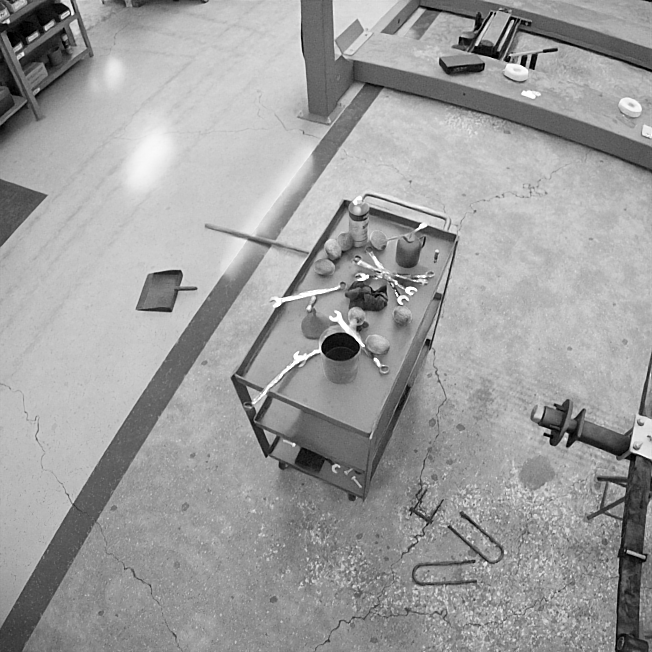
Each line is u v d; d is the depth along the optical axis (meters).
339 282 1.641
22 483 2.143
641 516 1.332
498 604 1.804
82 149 3.471
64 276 2.809
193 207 3.041
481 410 2.261
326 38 2.970
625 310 2.507
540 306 2.546
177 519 2.055
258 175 3.164
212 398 2.357
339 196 3.027
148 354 2.499
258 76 3.830
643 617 1.703
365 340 1.537
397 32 4.172
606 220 2.858
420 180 3.077
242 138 3.385
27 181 3.330
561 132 3.236
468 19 4.329
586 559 1.863
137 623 1.815
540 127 3.289
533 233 2.815
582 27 3.917
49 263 2.873
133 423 2.300
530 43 4.071
